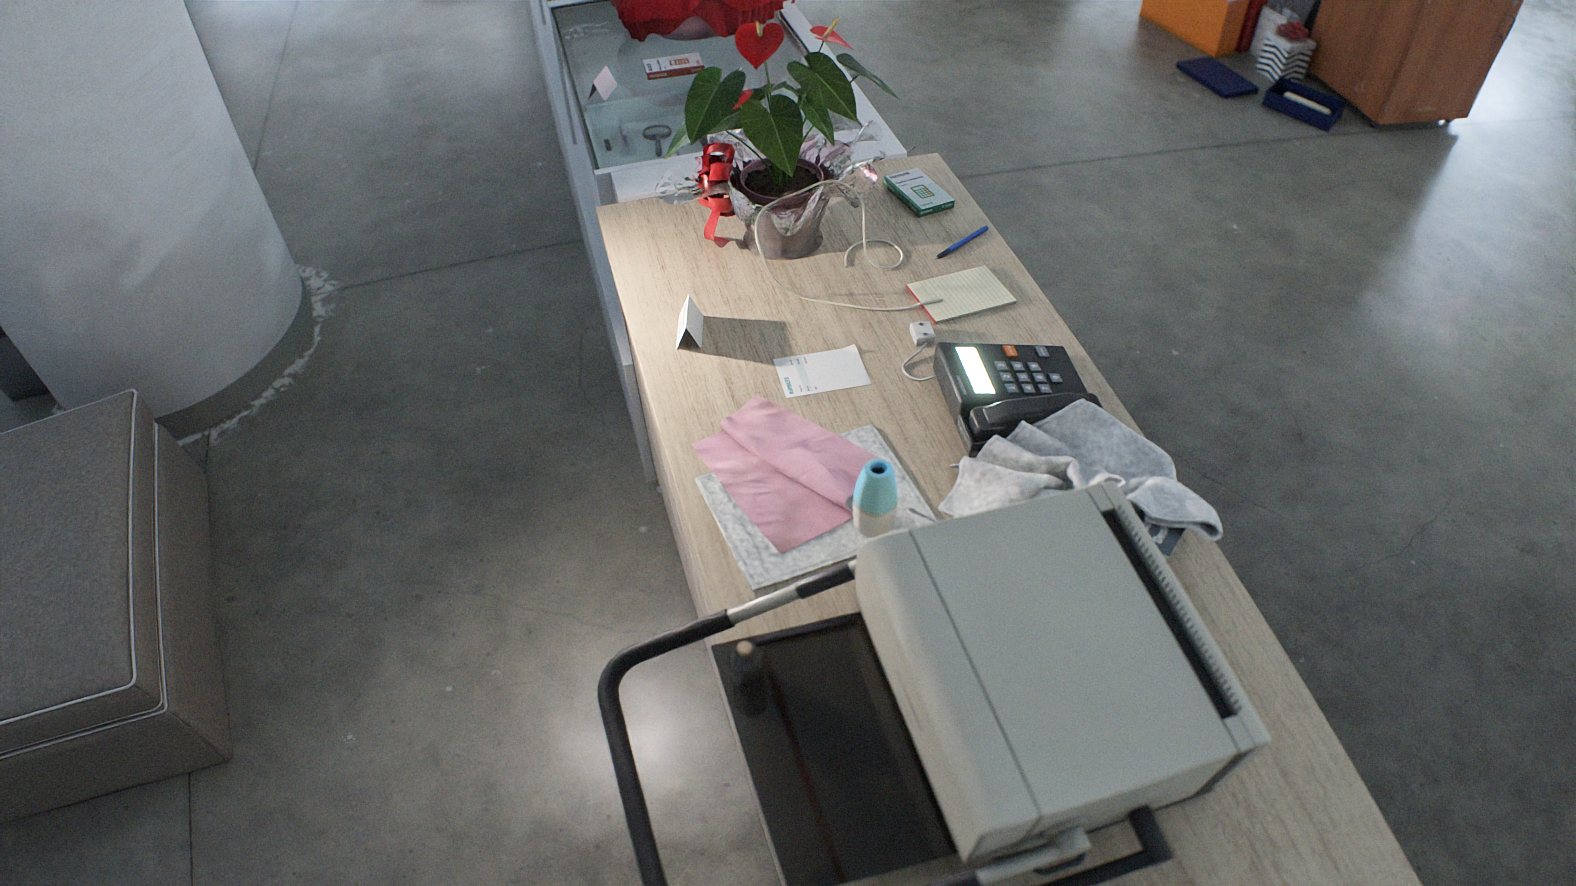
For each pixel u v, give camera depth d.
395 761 2.113
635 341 1.636
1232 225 3.346
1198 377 2.857
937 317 1.654
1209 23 4.112
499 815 2.036
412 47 4.355
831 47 4.195
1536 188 3.590
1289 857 1.058
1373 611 2.321
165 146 2.221
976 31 4.306
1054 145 3.666
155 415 2.671
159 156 2.215
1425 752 2.063
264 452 2.717
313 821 2.010
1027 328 1.645
